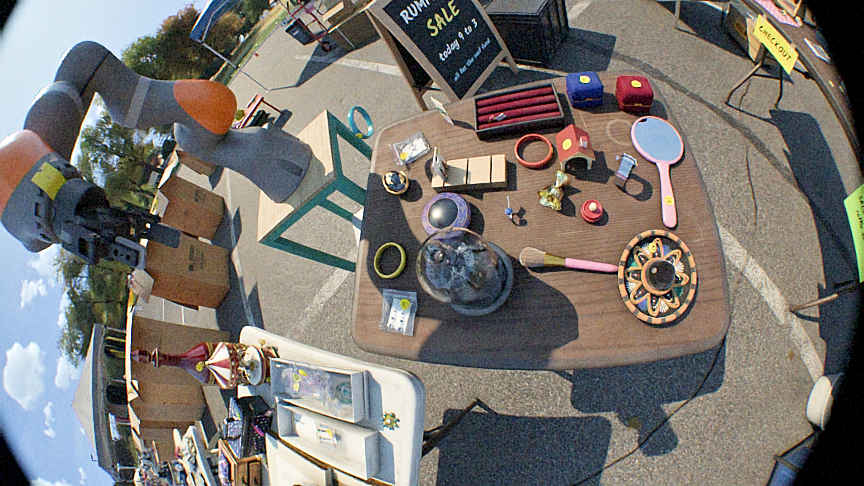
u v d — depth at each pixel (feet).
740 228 1.670
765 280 1.179
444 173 1.591
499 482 2.476
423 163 1.885
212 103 1.531
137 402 4.572
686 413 1.483
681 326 0.742
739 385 1.031
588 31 3.974
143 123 1.163
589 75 1.204
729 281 1.669
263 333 2.300
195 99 1.400
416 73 4.478
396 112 6.129
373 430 1.363
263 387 2.059
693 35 2.319
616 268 1.008
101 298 55.911
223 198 11.807
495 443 2.790
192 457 2.650
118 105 0.878
